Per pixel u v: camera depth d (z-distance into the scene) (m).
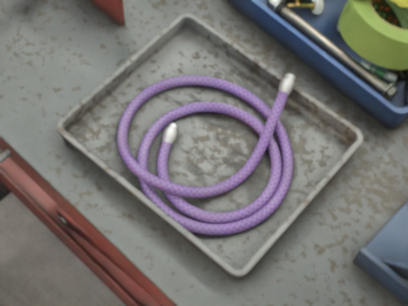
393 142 0.942
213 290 0.837
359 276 0.850
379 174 0.918
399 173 0.919
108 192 0.895
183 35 1.014
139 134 0.934
